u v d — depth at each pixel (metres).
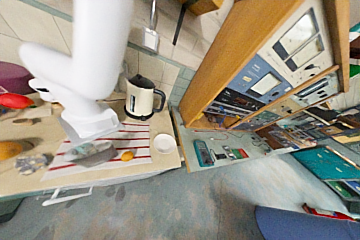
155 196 0.888
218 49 0.388
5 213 0.530
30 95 0.345
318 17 0.225
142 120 0.430
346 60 0.340
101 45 0.135
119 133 0.374
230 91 0.399
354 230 0.651
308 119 1.949
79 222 0.628
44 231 0.560
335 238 0.674
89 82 0.155
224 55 0.354
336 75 0.435
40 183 0.210
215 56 0.401
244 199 1.229
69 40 0.346
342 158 2.245
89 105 0.259
